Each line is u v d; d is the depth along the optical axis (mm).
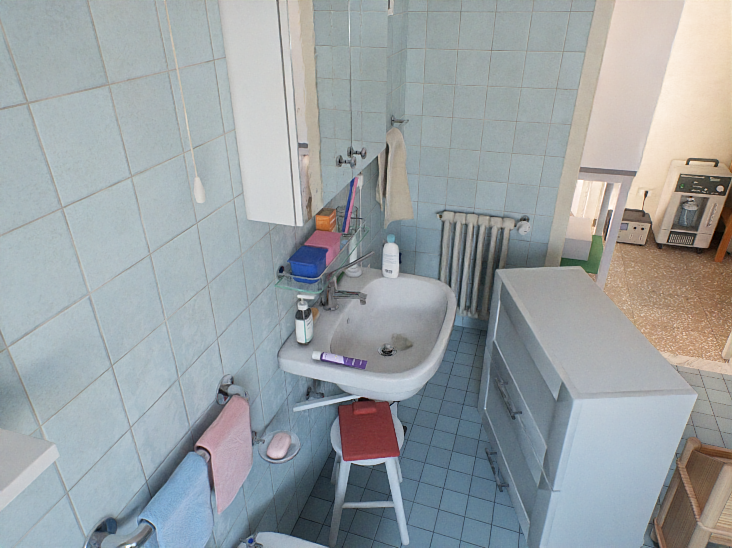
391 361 1765
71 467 895
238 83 1143
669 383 1547
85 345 880
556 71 2332
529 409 1854
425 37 2436
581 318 1836
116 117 869
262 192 1255
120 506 1030
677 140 3864
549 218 2647
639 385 1539
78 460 907
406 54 2490
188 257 1108
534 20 2270
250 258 1359
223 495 1223
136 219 946
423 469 2220
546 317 1843
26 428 799
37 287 778
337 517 1877
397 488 1840
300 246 1651
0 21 675
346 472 1810
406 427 2365
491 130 2535
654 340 2991
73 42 775
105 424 954
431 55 2463
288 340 1640
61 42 757
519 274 2108
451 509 2056
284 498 1855
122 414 992
